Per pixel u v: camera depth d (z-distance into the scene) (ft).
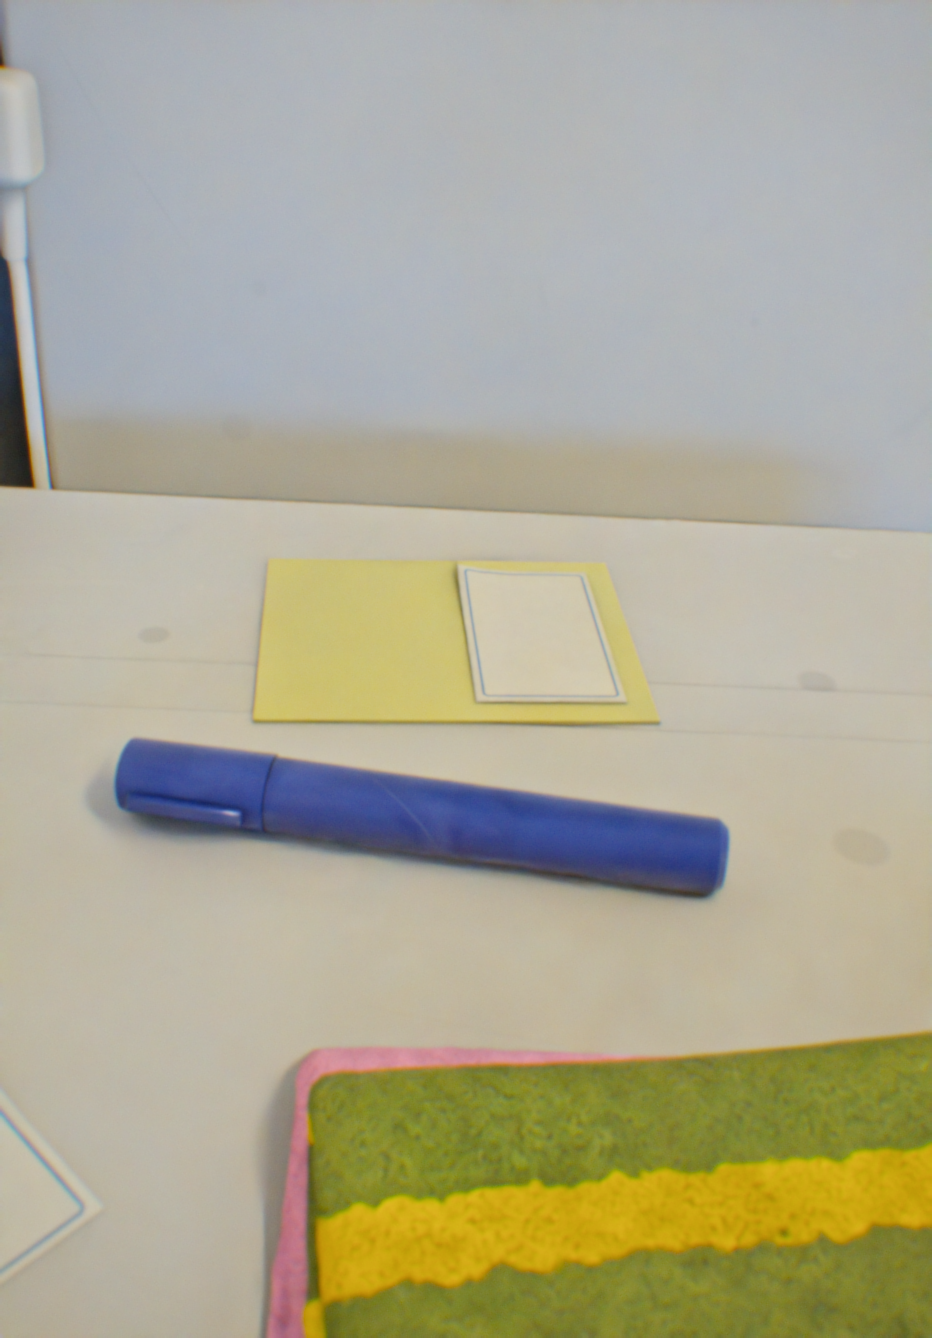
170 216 1.723
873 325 1.799
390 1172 0.682
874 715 1.157
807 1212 0.678
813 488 1.927
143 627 1.216
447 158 1.685
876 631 1.281
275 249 1.746
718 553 1.402
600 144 1.676
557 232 1.734
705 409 1.863
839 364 1.829
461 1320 0.620
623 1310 0.628
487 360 1.826
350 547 1.369
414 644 1.208
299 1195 0.702
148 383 1.843
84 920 0.896
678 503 1.940
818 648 1.249
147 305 1.785
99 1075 0.788
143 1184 0.728
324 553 1.355
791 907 0.944
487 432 1.881
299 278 1.766
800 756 1.100
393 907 0.923
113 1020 0.824
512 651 1.202
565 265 1.757
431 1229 0.659
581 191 1.707
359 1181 0.676
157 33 1.609
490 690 1.147
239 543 1.364
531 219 1.725
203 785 0.951
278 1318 0.655
